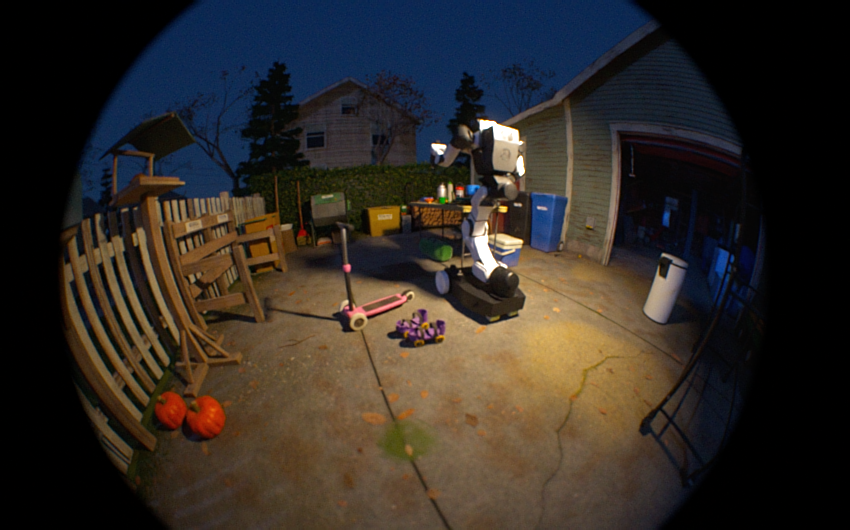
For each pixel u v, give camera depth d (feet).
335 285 6.344
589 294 5.162
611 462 1.057
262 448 1.595
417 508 1.207
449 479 1.520
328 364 3.240
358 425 2.206
